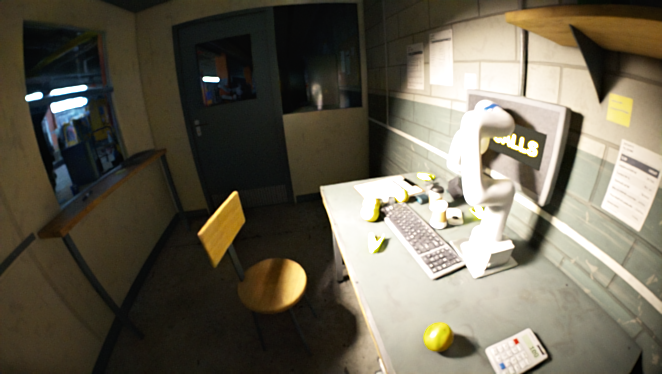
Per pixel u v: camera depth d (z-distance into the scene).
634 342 0.190
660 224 0.200
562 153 0.491
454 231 0.840
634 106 0.256
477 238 0.663
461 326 0.477
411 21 1.241
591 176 0.432
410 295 0.599
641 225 0.261
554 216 0.584
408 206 1.041
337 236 0.891
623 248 0.314
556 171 0.513
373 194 1.160
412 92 1.452
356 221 0.965
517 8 0.539
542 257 0.619
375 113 2.193
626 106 0.281
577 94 0.434
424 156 1.454
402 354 0.439
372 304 0.586
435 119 1.260
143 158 1.490
